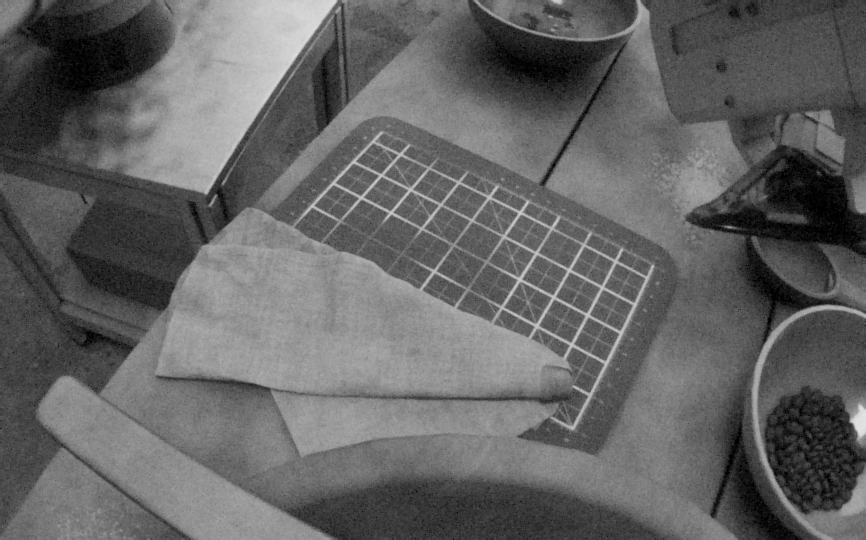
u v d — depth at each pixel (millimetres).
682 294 434
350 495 256
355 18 1576
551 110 530
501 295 422
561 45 486
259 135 601
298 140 1318
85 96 589
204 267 422
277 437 364
